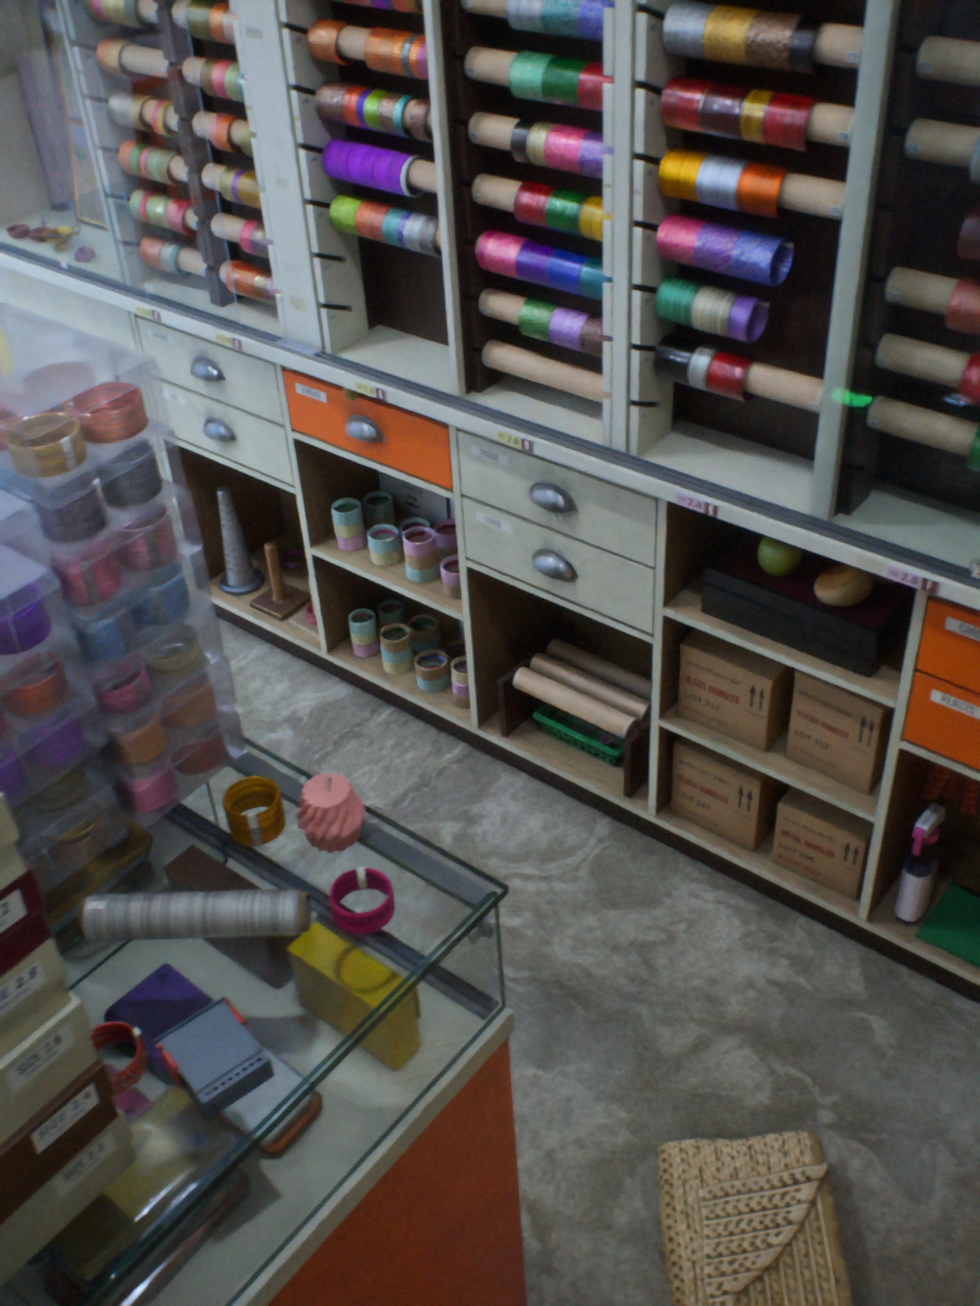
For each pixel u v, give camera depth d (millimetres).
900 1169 2159
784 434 2179
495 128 2092
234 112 2603
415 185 2257
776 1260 1969
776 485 2117
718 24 1764
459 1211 1647
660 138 1916
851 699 2232
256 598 3289
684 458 2195
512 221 2306
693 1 1808
